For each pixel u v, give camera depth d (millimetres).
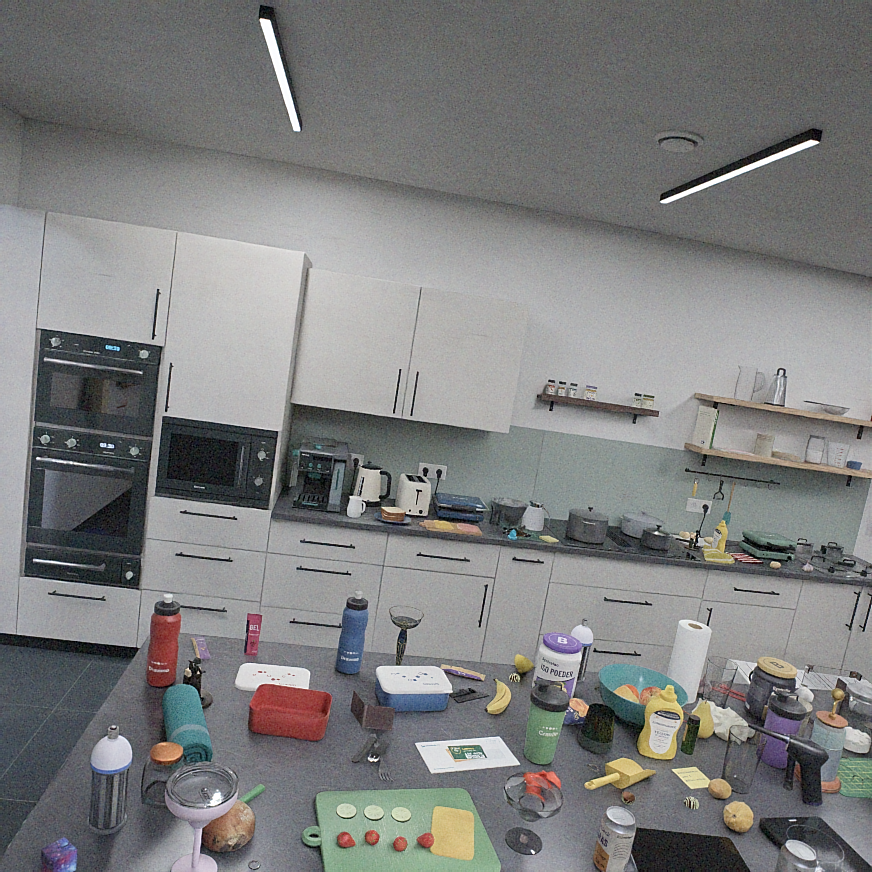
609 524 4292
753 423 4307
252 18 1941
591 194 3383
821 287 4217
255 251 3225
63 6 2027
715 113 2103
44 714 2945
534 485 4194
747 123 2137
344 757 1533
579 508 4251
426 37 1901
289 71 2329
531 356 4072
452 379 3684
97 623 3418
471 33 1833
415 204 3856
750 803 1584
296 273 3263
